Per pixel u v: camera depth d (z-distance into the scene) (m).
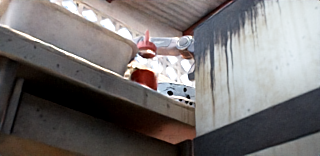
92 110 0.706
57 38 0.610
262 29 0.569
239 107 0.548
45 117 0.569
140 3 3.713
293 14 0.529
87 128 0.609
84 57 0.631
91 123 0.618
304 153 0.424
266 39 0.554
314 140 0.420
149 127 0.763
